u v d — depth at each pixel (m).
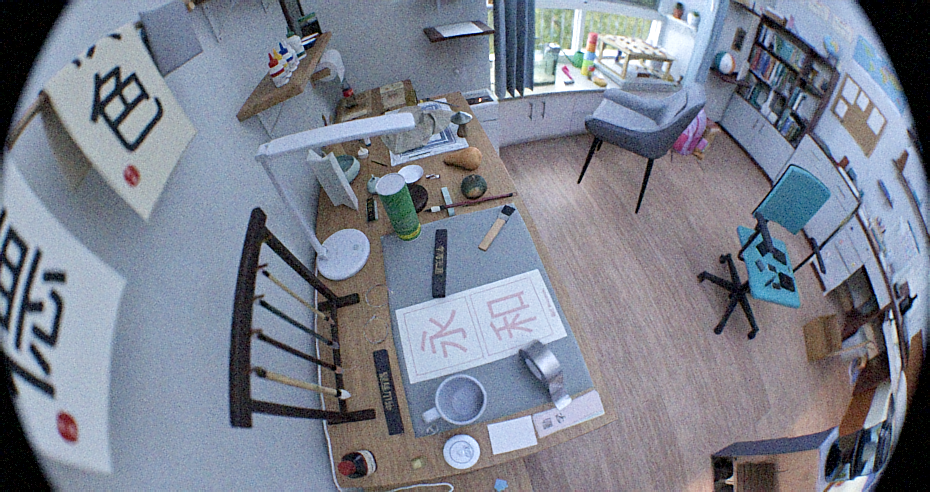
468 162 0.801
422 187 0.787
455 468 0.453
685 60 1.598
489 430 0.483
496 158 0.865
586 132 2.065
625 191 1.722
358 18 1.016
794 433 0.689
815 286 1.118
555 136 2.046
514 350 0.563
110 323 0.103
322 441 0.503
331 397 0.539
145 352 0.181
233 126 0.444
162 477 0.124
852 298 0.832
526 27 1.109
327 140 0.420
